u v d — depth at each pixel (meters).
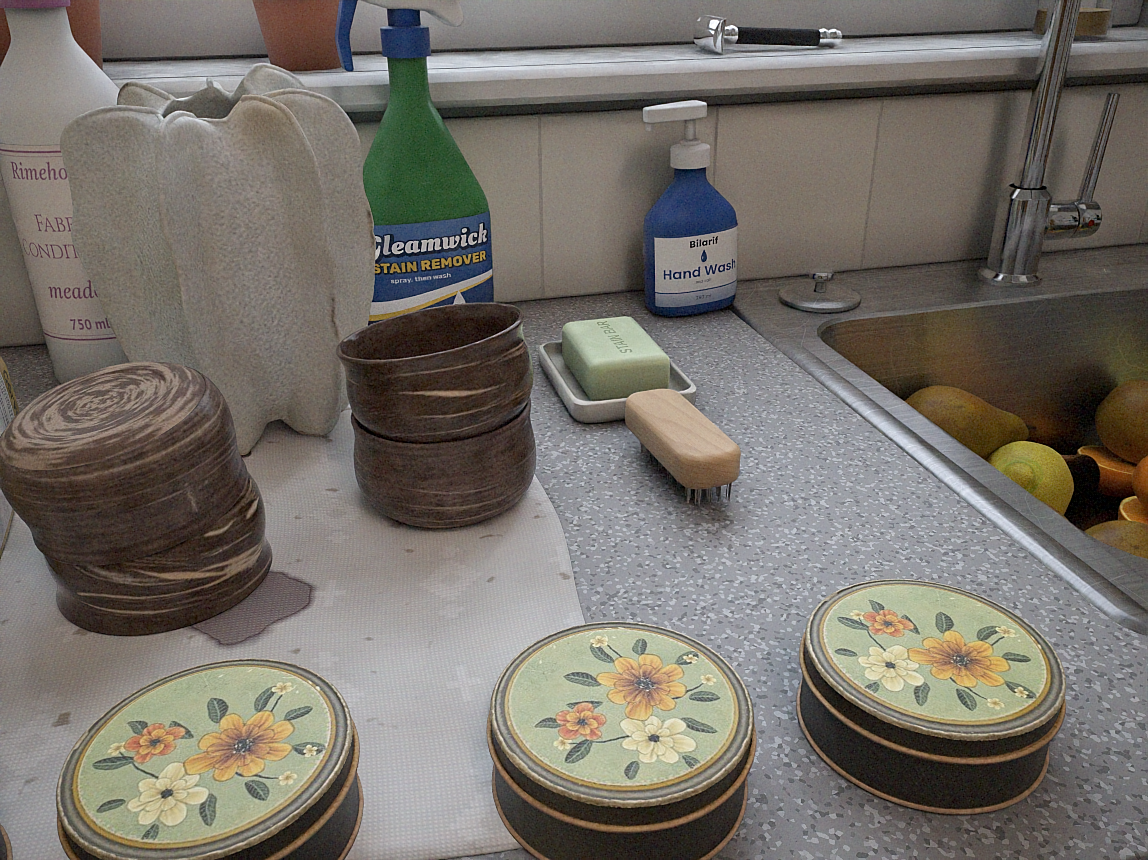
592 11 0.886
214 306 0.535
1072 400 0.896
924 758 0.339
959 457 0.585
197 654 0.431
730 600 0.464
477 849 0.337
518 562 0.492
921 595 0.404
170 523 0.426
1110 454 0.891
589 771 0.319
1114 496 0.870
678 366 0.720
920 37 0.956
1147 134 0.940
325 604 0.462
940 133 0.884
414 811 0.352
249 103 0.522
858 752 0.357
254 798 0.310
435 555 0.499
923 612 0.393
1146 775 0.366
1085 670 0.418
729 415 0.645
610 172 0.822
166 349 0.571
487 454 0.499
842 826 0.346
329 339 0.567
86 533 0.415
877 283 0.882
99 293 0.556
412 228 0.701
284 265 0.545
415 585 0.475
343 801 0.330
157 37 0.809
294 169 0.522
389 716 0.395
